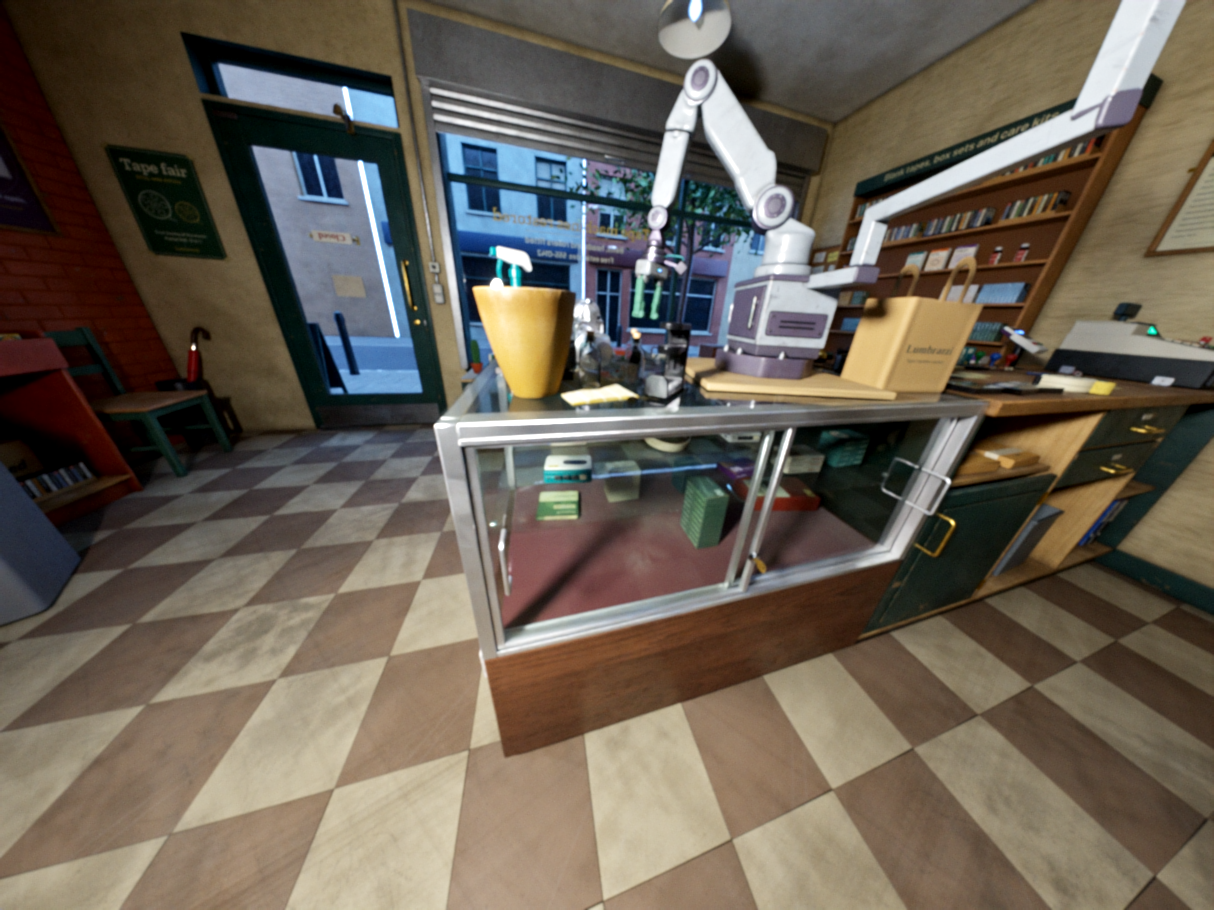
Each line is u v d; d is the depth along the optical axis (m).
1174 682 0.972
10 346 1.199
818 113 2.603
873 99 2.397
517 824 0.640
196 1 1.590
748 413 0.482
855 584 0.812
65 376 1.359
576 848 0.615
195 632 0.960
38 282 1.538
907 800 0.702
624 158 2.269
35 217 1.529
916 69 2.089
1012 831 0.661
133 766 0.674
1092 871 0.610
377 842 0.605
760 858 0.615
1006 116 1.729
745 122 0.593
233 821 0.614
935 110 2.038
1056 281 1.589
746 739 0.797
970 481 0.827
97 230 1.768
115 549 1.243
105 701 0.778
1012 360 1.247
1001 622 1.162
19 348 1.221
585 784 0.703
